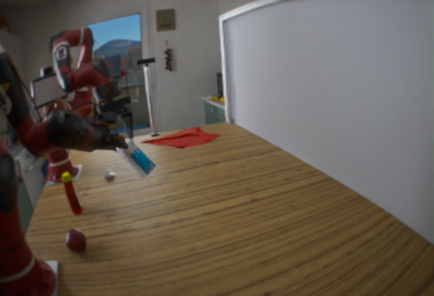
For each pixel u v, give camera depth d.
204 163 1.283
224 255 0.679
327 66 0.932
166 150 1.496
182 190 1.039
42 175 2.247
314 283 0.548
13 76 0.406
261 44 1.359
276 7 1.124
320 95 1.018
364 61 0.742
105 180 1.161
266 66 1.369
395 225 0.687
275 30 1.196
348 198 0.887
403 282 0.448
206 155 1.381
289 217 0.821
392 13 0.529
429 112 0.524
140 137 1.792
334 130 0.985
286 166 1.189
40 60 2.179
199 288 0.569
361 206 0.827
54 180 1.130
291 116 1.256
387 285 0.465
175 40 2.766
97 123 0.677
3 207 0.370
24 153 1.772
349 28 0.750
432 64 0.461
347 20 0.742
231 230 0.782
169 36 2.724
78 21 2.221
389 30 0.575
